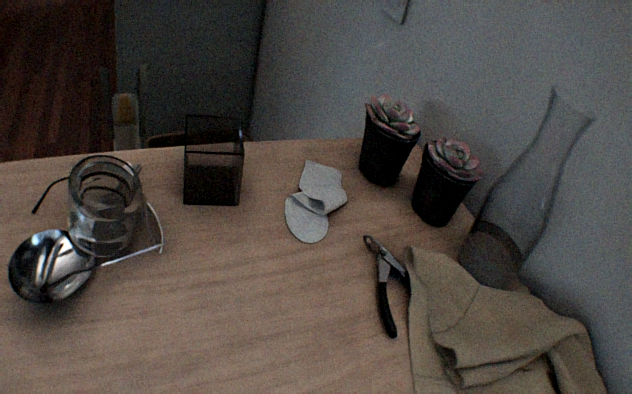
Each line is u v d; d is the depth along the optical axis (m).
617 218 0.437
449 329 0.468
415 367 0.430
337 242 0.545
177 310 0.416
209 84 1.561
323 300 0.472
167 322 0.403
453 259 0.574
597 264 0.469
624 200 0.425
